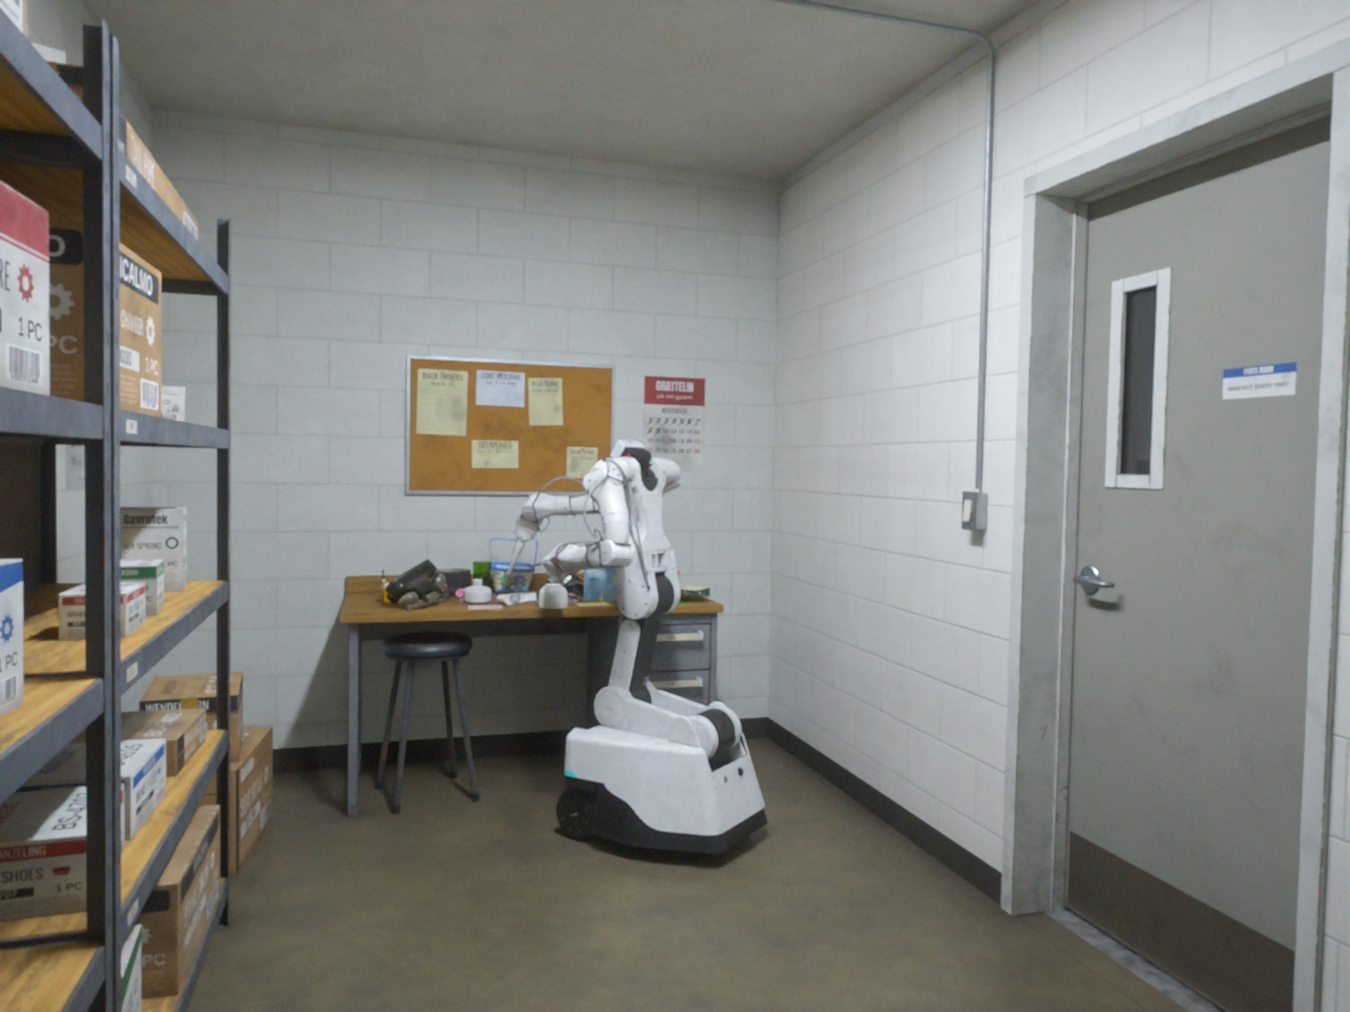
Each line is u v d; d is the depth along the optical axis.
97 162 1.466
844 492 3.945
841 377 3.978
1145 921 2.593
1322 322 2.118
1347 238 1.877
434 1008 2.321
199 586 2.543
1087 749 2.812
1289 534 2.191
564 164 4.297
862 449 3.800
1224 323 2.365
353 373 4.068
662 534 3.497
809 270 4.285
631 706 3.407
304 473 4.026
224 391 2.667
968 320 3.117
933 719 3.298
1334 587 1.901
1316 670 1.933
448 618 3.589
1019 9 2.850
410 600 3.601
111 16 3.009
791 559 4.451
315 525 4.048
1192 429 2.456
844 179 3.965
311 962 2.522
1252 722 2.281
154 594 2.055
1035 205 2.782
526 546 4.317
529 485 4.290
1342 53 1.890
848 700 3.898
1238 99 2.120
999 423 2.956
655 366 4.462
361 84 3.516
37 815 1.681
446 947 2.613
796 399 4.410
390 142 4.073
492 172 4.205
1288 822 2.188
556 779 4.020
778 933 2.727
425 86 3.523
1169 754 2.520
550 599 3.719
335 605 4.085
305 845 3.284
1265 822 2.245
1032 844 2.872
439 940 2.650
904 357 3.498
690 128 3.909
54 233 1.580
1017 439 2.850
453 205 4.161
